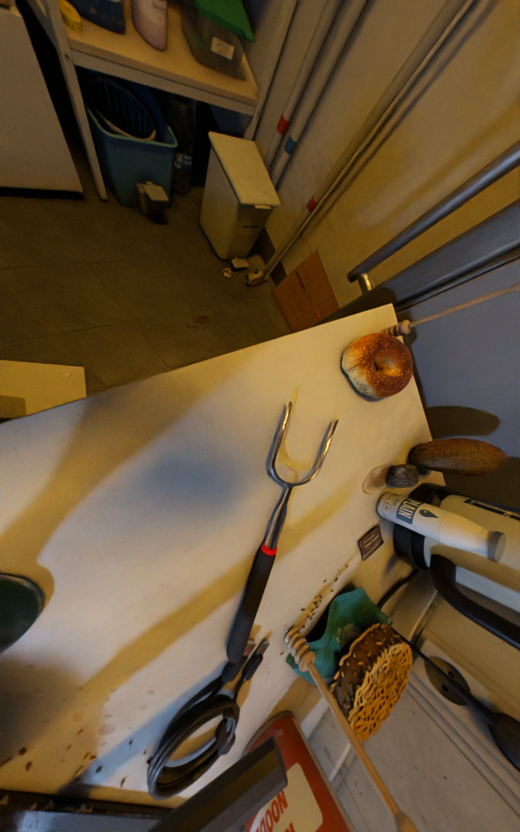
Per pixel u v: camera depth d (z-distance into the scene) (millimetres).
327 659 192
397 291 271
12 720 102
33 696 106
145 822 134
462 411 310
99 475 113
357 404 222
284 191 817
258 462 164
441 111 480
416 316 274
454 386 296
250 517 164
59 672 110
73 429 106
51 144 565
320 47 510
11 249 653
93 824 119
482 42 404
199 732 154
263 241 1024
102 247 764
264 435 165
